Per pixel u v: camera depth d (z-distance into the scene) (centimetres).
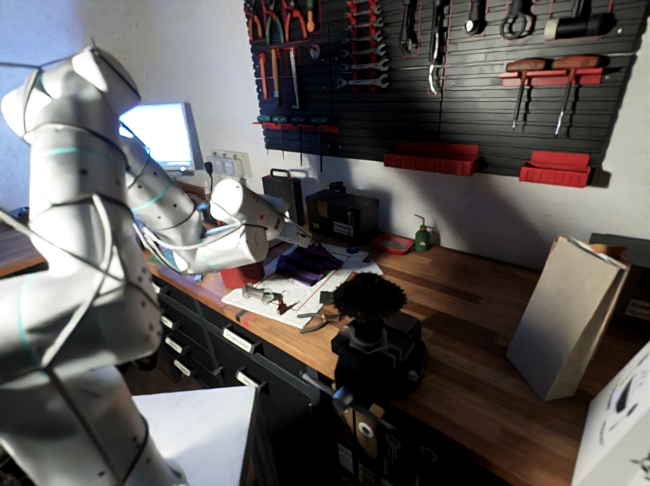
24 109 46.8
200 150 199.0
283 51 131.3
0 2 140.6
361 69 113.7
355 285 55.9
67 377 35.2
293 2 117.6
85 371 35.5
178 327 141.0
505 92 91.1
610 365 71.1
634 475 44.2
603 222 91.8
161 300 140.4
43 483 38.8
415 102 107.0
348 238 128.5
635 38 73.1
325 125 124.6
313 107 132.3
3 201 177.2
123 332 34.2
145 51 192.7
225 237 74.3
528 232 104.7
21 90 51.5
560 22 75.2
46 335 31.9
